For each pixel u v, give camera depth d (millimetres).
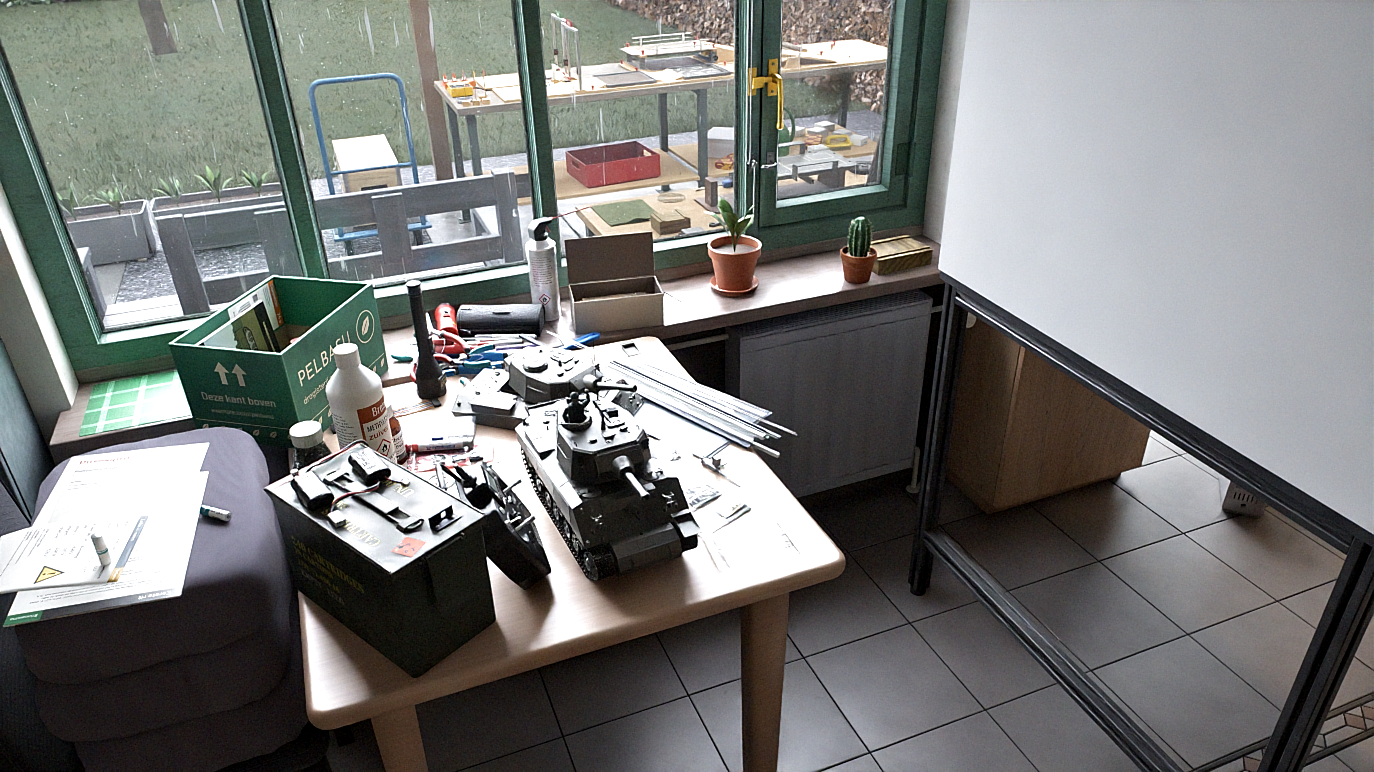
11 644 1419
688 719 2138
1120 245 1556
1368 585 1285
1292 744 1451
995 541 2657
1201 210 1397
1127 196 1522
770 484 1634
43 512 1431
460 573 1245
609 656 2311
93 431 1834
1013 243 1805
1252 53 1273
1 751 1327
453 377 1994
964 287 1988
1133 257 1535
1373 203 1163
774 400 2464
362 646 1321
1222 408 1431
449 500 1294
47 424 1909
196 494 1469
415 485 1327
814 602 2459
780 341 2378
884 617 2406
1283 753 1470
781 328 2364
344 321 1847
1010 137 1754
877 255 2420
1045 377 2511
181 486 1486
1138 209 1507
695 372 2442
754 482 1640
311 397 1763
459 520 1255
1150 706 2141
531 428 1582
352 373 1524
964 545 2645
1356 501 1259
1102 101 1532
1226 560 2565
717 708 2164
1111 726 1838
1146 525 2703
